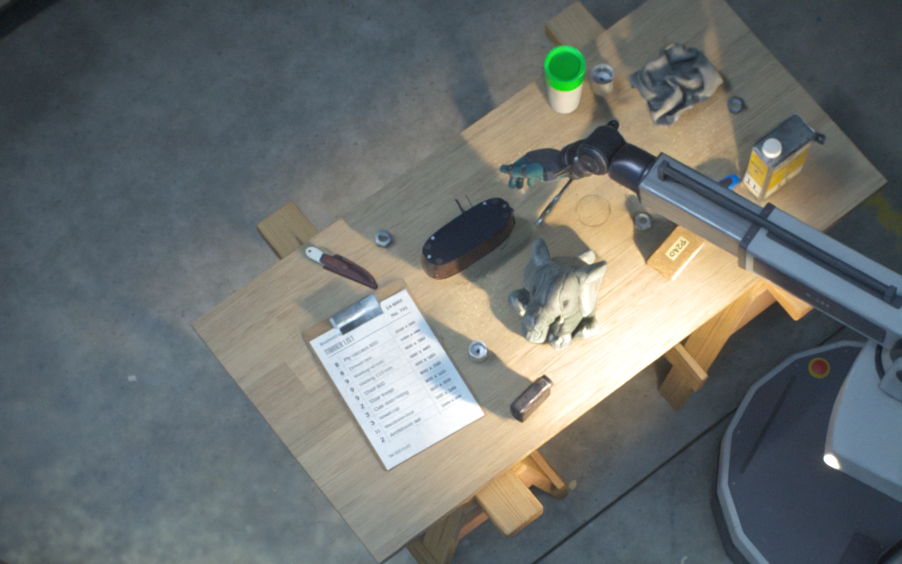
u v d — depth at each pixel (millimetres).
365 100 4060
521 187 3094
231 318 3180
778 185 3231
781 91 3314
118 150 4017
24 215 3973
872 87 4094
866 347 2861
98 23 4095
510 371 3165
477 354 3145
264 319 3181
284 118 4045
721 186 2806
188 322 3917
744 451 3608
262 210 3987
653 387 3901
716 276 3219
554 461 3854
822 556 3556
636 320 3194
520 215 3241
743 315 3365
